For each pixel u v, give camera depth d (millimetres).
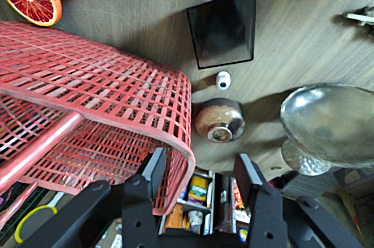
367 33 226
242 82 309
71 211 66
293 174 2180
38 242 54
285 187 2100
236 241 60
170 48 285
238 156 120
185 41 272
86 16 269
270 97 323
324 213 72
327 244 61
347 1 206
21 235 1086
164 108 185
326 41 240
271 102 331
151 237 53
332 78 277
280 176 2268
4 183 96
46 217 1161
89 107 149
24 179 327
